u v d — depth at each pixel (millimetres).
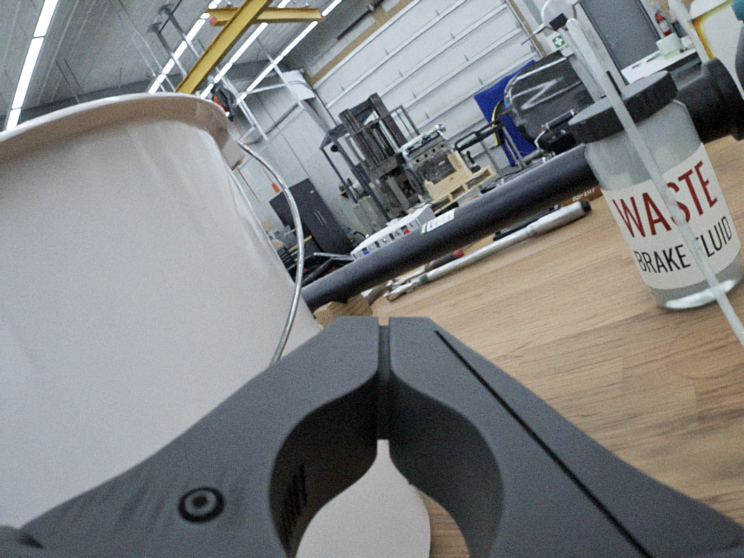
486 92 7783
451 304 590
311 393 68
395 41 8332
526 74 6671
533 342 379
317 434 67
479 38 7628
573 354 326
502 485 51
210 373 160
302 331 215
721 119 464
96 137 146
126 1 4585
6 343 119
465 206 717
